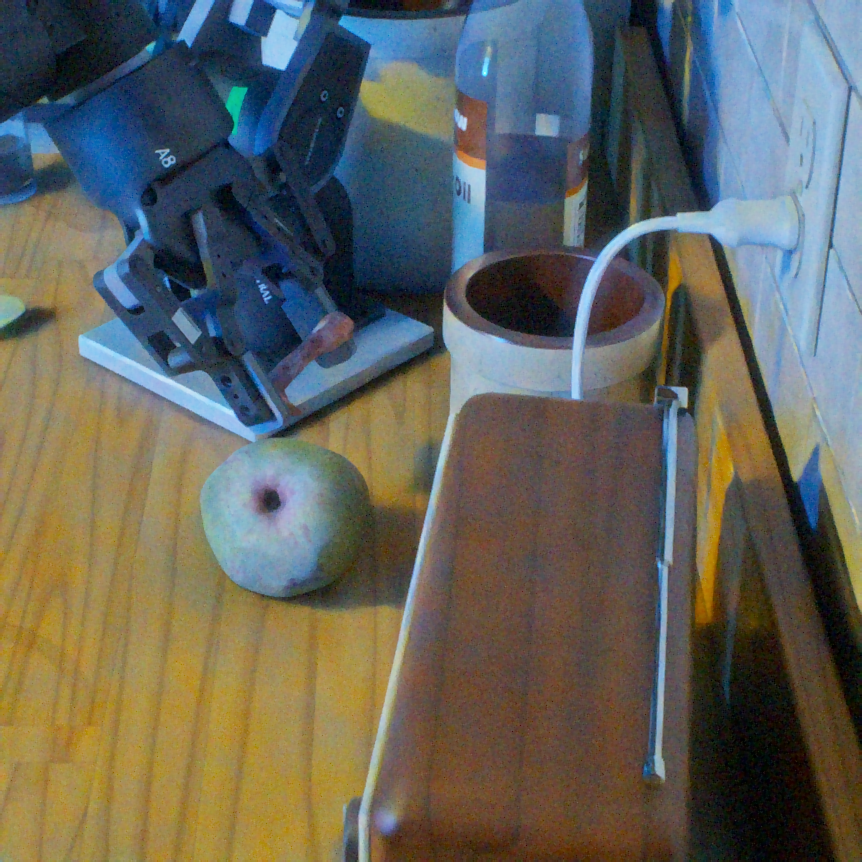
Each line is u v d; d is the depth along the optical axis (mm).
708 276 985
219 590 912
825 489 779
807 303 788
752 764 789
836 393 761
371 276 1147
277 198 965
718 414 877
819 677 721
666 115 1155
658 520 689
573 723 611
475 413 767
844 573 746
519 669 633
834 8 767
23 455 1007
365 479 992
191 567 927
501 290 963
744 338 961
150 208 887
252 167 944
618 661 637
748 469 837
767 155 902
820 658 730
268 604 904
